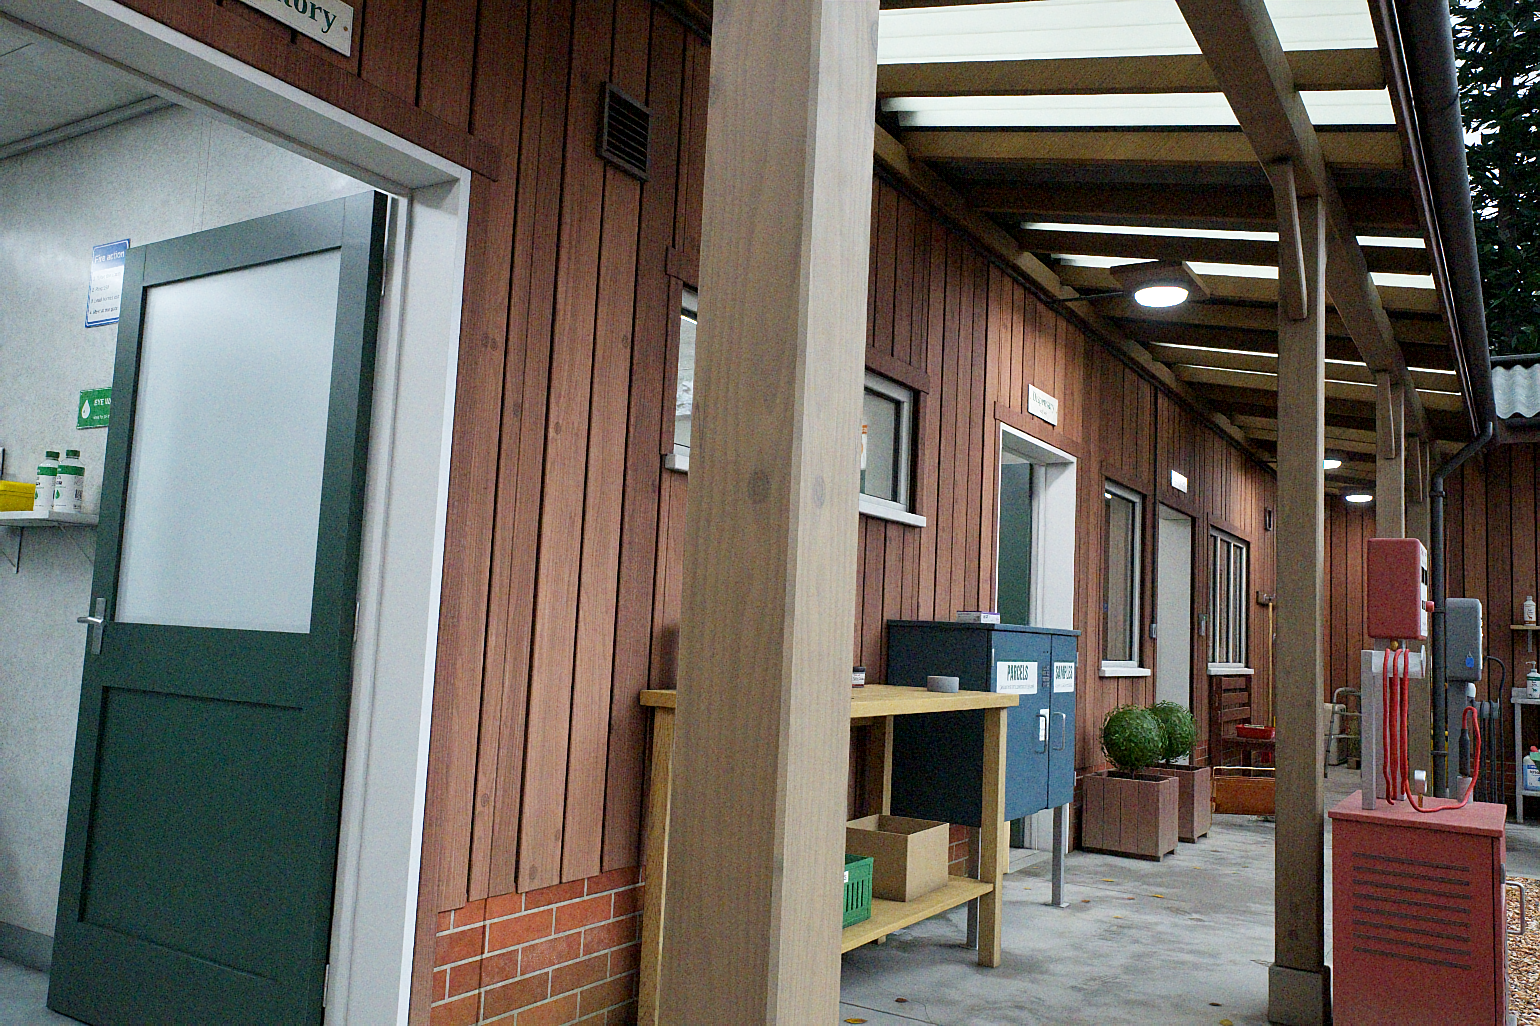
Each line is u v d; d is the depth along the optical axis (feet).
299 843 8.846
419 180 8.988
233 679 9.494
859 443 3.677
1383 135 12.240
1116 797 20.515
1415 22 9.659
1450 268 15.699
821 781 3.454
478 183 9.042
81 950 10.220
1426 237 13.687
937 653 14.416
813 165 3.462
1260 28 9.468
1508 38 55.665
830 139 3.543
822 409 3.484
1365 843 10.603
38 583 12.300
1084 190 15.926
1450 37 10.109
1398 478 20.132
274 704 9.183
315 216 9.561
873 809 13.993
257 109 7.864
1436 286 15.440
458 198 8.902
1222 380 26.237
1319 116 12.396
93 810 10.421
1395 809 11.082
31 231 13.141
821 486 3.474
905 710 11.029
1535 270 53.895
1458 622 19.242
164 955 9.585
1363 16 10.377
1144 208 15.472
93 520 11.439
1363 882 10.574
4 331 13.219
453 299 8.837
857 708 10.234
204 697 9.751
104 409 11.975
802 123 3.477
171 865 9.743
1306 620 11.860
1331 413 28.668
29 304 12.998
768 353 3.454
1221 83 9.938
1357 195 14.376
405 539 8.811
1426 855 10.353
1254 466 35.263
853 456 3.643
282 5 7.626
